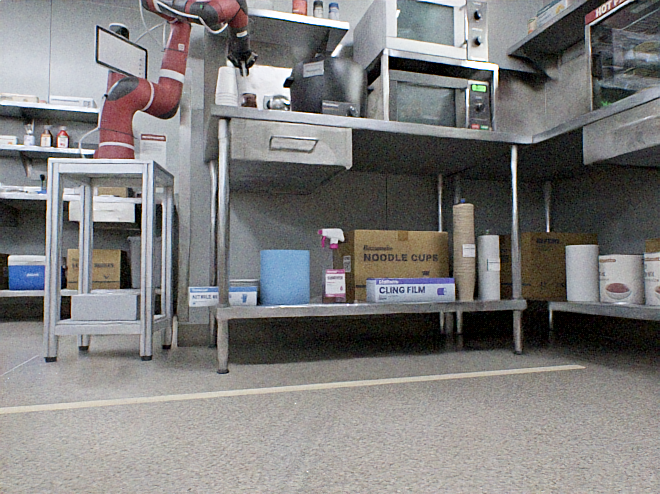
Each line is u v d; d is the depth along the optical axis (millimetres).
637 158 1635
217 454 871
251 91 2327
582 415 1099
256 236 2302
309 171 1821
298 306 1653
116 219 3464
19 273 3361
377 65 2079
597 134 1638
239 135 1592
